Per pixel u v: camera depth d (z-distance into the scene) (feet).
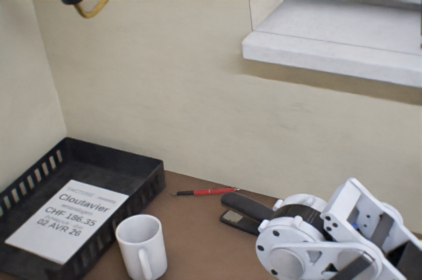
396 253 2.813
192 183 5.304
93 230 4.970
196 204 5.113
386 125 4.342
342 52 4.111
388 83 4.186
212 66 4.739
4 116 5.195
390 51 4.066
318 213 2.827
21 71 5.253
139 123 5.346
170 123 5.194
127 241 4.631
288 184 4.965
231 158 5.091
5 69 5.118
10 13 5.057
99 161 5.520
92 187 5.348
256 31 4.438
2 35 5.034
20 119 5.336
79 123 5.668
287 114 4.654
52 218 5.118
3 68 5.101
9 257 4.870
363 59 4.028
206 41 4.654
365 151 4.515
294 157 4.814
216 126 4.999
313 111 4.544
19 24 5.149
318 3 4.631
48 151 5.441
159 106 5.158
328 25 4.383
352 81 4.294
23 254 4.878
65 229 5.008
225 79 4.744
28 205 5.290
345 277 2.689
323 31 4.331
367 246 2.611
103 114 5.481
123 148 5.576
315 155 4.720
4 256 4.883
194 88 4.912
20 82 5.266
